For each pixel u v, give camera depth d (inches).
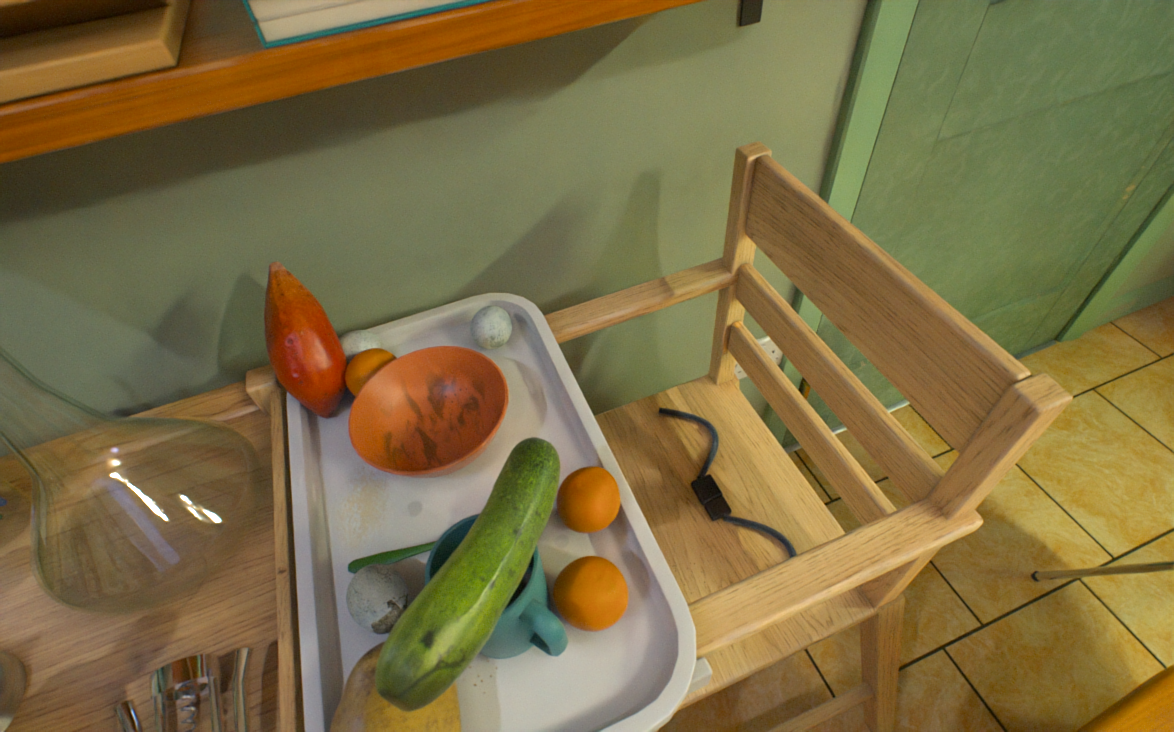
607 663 15.76
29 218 19.45
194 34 11.65
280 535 18.40
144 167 19.67
